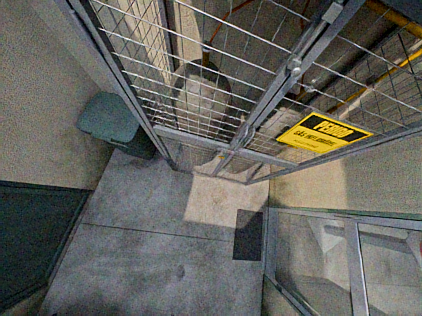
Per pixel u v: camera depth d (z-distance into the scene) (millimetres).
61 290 1157
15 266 904
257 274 1582
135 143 1125
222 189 1745
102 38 303
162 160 1653
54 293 1143
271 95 368
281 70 301
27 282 1005
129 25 694
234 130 1468
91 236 1300
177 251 1443
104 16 675
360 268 765
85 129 960
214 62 801
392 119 774
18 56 681
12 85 684
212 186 1723
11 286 911
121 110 1046
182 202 1584
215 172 1363
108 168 1486
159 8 580
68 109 970
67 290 1166
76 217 1277
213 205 1664
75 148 1089
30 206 911
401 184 682
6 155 719
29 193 874
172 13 620
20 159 778
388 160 751
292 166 848
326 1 198
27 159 809
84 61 949
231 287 1481
